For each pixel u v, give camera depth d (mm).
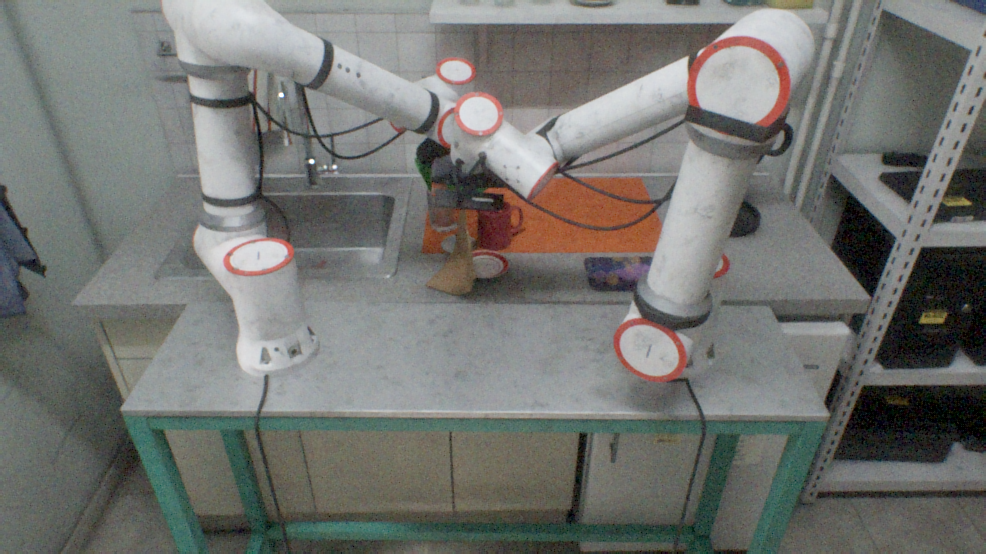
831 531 2030
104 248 2074
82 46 1739
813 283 1507
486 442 1746
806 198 2025
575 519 1990
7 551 1673
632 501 1796
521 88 1811
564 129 1128
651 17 1530
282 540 1993
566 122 1127
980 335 1818
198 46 1019
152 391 1184
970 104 1395
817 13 1534
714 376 1224
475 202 1212
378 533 1782
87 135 1871
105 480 2085
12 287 1417
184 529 1331
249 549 1737
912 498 2132
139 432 1179
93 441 2037
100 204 1990
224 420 1165
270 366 1203
